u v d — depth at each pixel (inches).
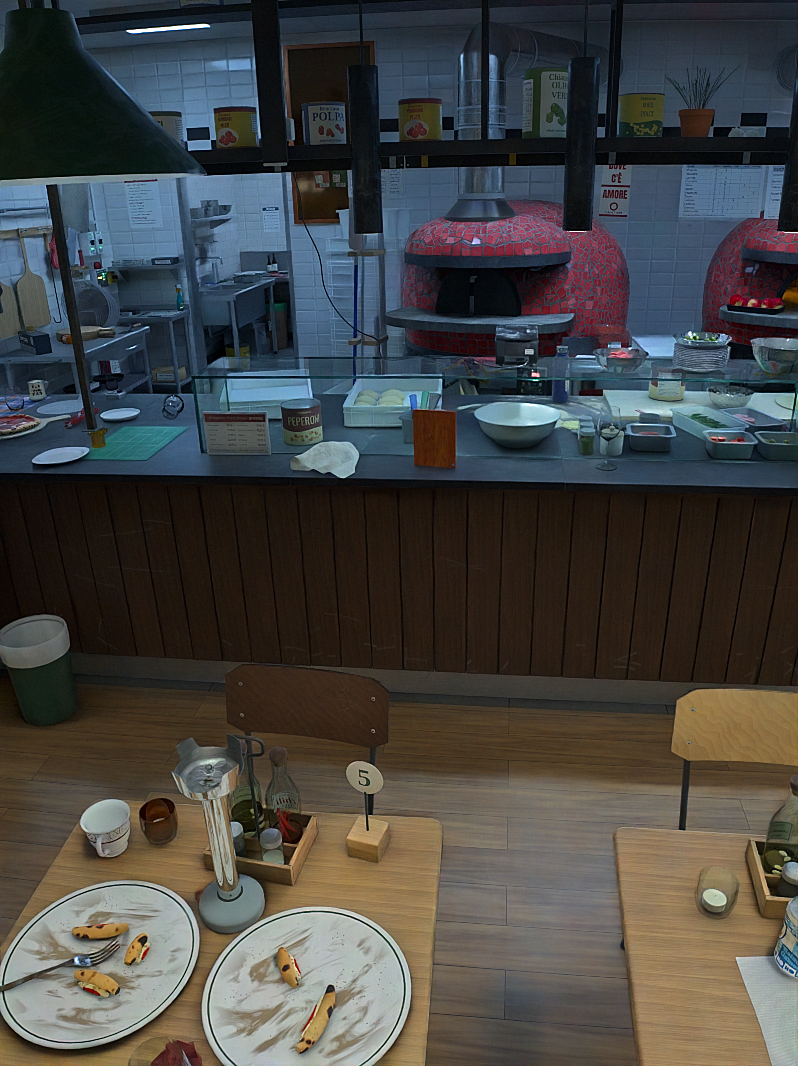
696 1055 41.65
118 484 113.76
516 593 114.89
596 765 107.84
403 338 236.30
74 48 27.58
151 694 125.46
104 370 263.98
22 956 47.63
